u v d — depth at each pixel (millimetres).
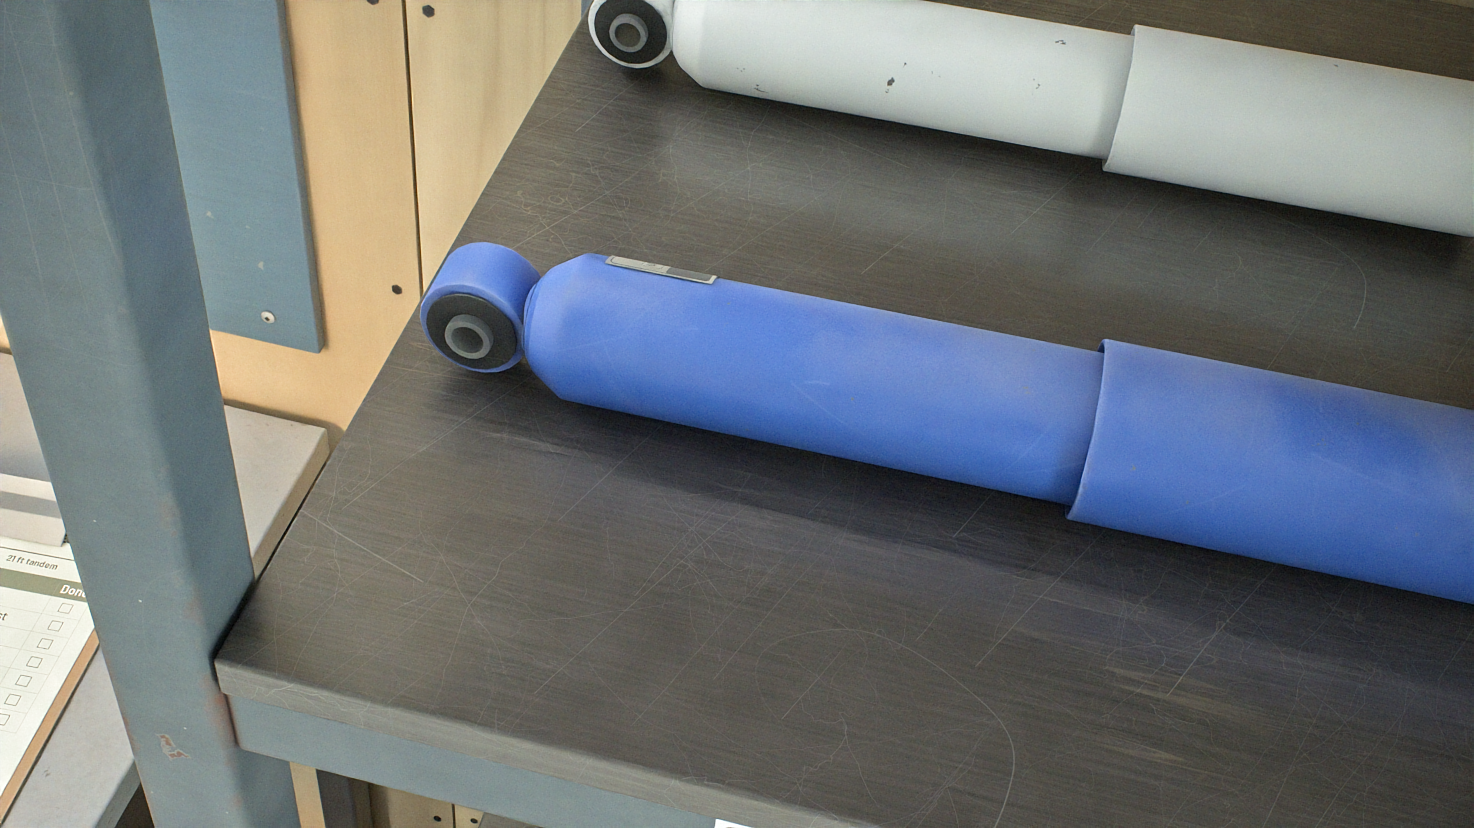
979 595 563
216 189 1210
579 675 526
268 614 534
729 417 578
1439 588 549
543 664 528
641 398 582
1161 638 555
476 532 566
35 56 367
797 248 691
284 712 539
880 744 516
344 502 571
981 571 571
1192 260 706
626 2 742
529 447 596
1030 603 562
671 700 522
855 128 757
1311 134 691
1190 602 568
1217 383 550
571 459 594
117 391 440
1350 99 689
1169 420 544
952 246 700
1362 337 677
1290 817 509
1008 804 504
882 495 593
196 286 455
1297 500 539
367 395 609
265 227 1224
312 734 544
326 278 1265
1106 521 566
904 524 584
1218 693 541
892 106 733
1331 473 536
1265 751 526
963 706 529
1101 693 537
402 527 565
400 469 584
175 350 451
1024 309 674
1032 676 540
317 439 1351
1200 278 697
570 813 539
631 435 605
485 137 1137
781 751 511
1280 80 694
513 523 570
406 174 1175
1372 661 555
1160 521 556
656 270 586
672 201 707
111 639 525
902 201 720
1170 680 543
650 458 597
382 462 585
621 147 732
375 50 1108
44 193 395
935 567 570
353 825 1715
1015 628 554
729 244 689
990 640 549
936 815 499
